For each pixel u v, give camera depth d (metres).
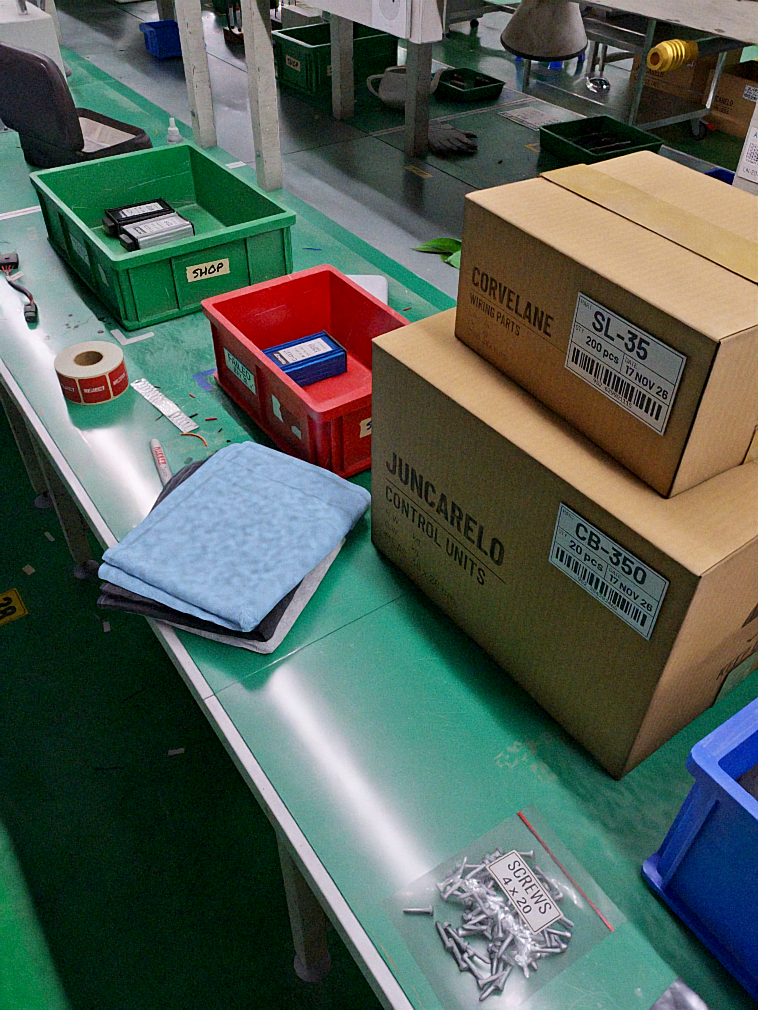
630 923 0.610
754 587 0.609
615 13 4.149
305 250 1.448
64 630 1.822
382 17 1.129
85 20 2.721
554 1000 0.571
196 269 1.241
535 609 0.690
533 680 0.739
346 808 0.675
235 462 0.935
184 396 1.111
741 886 0.544
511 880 0.612
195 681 0.766
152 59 2.372
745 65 4.410
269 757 0.709
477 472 0.680
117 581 0.811
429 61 1.688
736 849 0.533
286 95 2.126
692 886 0.591
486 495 0.683
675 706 0.670
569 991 0.575
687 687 0.659
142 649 1.785
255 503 0.883
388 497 0.828
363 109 2.042
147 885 1.410
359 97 2.115
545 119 1.992
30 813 1.504
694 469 0.565
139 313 1.221
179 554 0.826
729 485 0.585
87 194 1.449
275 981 1.300
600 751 0.697
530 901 0.603
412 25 1.099
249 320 1.108
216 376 1.124
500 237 0.628
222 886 1.410
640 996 0.573
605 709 0.665
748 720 0.544
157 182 1.509
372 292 1.276
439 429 0.700
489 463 0.661
